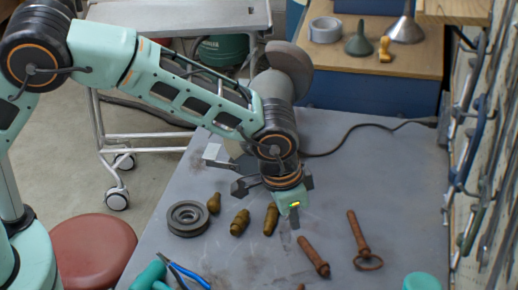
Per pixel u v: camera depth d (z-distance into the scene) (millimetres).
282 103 959
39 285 1197
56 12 886
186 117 924
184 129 3461
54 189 3187
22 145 3539
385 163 1688
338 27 2104
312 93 2088
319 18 2173
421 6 1160
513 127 806
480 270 734
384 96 1993
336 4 2261
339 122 1860
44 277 1212
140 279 1415
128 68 877
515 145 652
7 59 865
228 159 1788
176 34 2436
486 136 1014
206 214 1581
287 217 1080
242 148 1598
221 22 2467
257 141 935
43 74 872
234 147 1608
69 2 2522
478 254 761
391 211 1543
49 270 1233
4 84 904
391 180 1632
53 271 1259
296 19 3400
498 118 925
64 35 868
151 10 2640
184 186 1719
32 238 1301
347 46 2041
